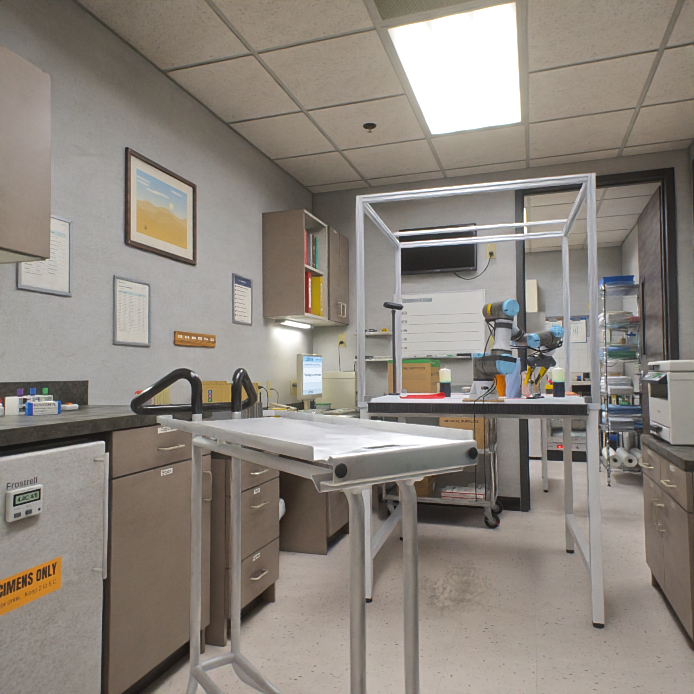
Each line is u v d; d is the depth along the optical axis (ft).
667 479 7.307
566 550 10.471
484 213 14.055
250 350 11.983
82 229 7.587
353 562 2.906
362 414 8.345
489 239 11.062
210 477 6.724
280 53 8.727
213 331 10.613
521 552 10.467
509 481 13.643
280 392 13.360
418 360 12.655
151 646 5.807
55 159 7.192
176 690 6.035
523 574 9.342
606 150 12.691
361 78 9.474
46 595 4.609
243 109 10.550
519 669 6.397
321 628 7.426
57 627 4.710
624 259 21.766
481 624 7.516
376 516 13.107
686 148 12.697
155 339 8.985
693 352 12.523
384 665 6.490
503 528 12.056
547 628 7.401
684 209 12.679
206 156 10.517
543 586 8.826
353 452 2.867
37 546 4.532
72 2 7.540
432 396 9.496
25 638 4.422
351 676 2.898
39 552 4.550
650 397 8.903
